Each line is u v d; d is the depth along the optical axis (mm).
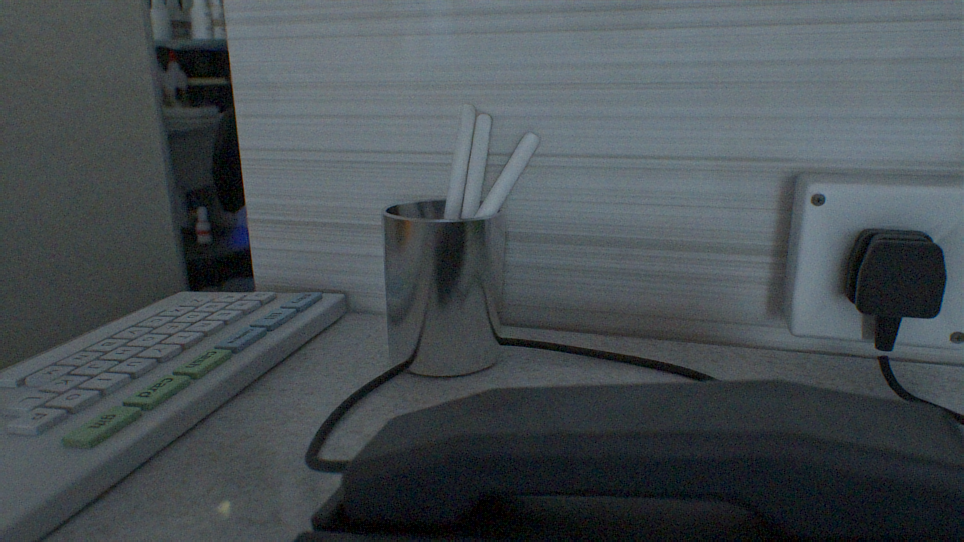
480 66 414
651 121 396
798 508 176
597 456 190
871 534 172
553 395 222
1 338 822
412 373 380
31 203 849
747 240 399
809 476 173
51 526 249
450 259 353
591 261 428
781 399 193
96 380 337
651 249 415
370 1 422
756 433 179
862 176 360
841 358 391
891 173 369
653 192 406
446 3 410
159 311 441
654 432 188
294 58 447
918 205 331
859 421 183
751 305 408
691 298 417
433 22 415
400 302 367
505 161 426
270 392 360
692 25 376
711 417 190
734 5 368
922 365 380
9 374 353
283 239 486
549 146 416
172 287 1094
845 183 341
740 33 371
